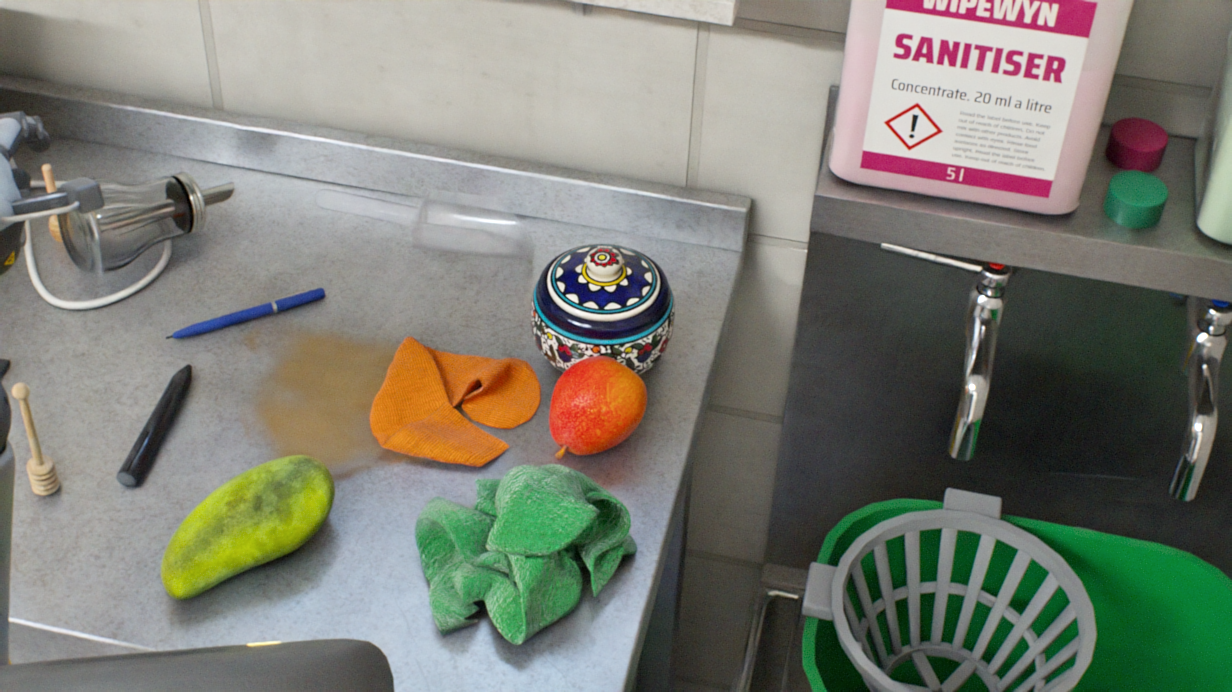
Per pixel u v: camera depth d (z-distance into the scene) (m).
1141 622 1.638
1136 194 1.328
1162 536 1.747
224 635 1.283
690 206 1.588
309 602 1.307
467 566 1.300
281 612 1.300
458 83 1.588
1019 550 1.574
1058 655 1.524
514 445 1.428
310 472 1.326
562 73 1.554
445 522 1.305
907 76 1.280
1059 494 1.742
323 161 1.653
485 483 1.351
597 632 1.293
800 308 1.661
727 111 1.540
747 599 1.965
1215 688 1.582
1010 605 1.666
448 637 1.287
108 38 1.647
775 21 1.470
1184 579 1.593
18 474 1.392
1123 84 1.433
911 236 1.340
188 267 1.577
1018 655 1.699
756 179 1.581
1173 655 1.633
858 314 1.649
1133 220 1.328
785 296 1.663
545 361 1.500
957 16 1.239
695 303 1.559
